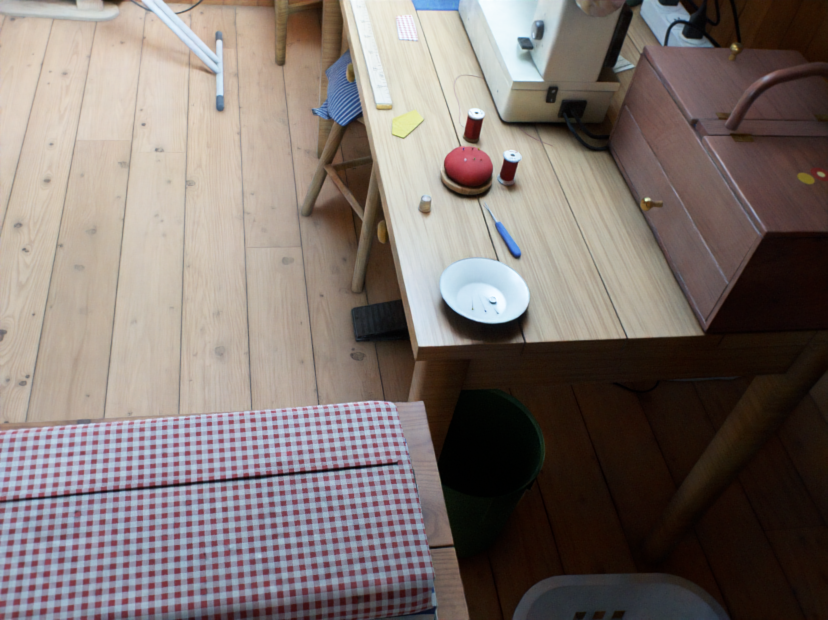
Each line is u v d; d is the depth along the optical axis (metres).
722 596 1.594
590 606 1.346
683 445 1.826
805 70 0.957
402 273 1.018
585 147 1.247
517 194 1.150
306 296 1.996
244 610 0.520
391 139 1.203
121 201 2.148
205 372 1.808
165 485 0.567
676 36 1.438
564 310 1.007
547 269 1.053
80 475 0.565
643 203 1.086
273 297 1.982
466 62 1.374
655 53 1.115
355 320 1.936
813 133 1.026
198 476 0.575
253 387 1.796
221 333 1.887
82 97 2.432
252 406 1.762
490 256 1.057
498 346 0.962
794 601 1.602
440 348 0.948
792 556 1.669
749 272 0.928
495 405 1.549
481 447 1.639
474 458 1.669
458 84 1.325
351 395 1.812
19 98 2.392
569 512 1.678
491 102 1.301
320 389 1.813
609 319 1.006
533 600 1.278
